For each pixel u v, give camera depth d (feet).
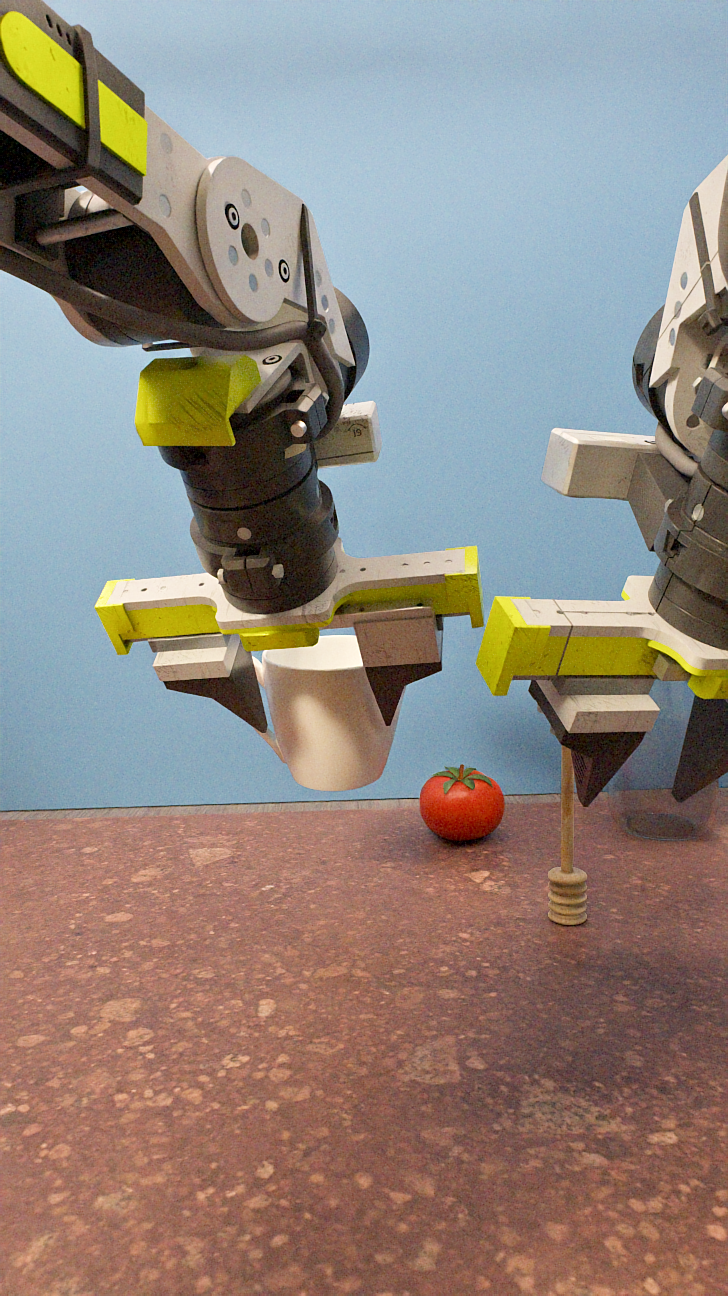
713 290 0.966
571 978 1.323
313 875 1.775
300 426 1.103
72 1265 0.816
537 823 2.053
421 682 2.261
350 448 1.447
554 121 2.105
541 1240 0.828
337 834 2.023
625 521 2.214
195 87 2.096
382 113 2.103
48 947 1.486
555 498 2.207
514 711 2.269
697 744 1.306
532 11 2.077
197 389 1.063
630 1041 1.152
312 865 1.831
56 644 2.249
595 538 2.219
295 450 1.168
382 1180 0.914
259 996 1.301
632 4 2.075
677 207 2.128
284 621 1.292
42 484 2.203
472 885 1.696
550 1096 1.044
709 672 1.067
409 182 2.121
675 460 1.214
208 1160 0.953
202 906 1.638
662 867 1.754
